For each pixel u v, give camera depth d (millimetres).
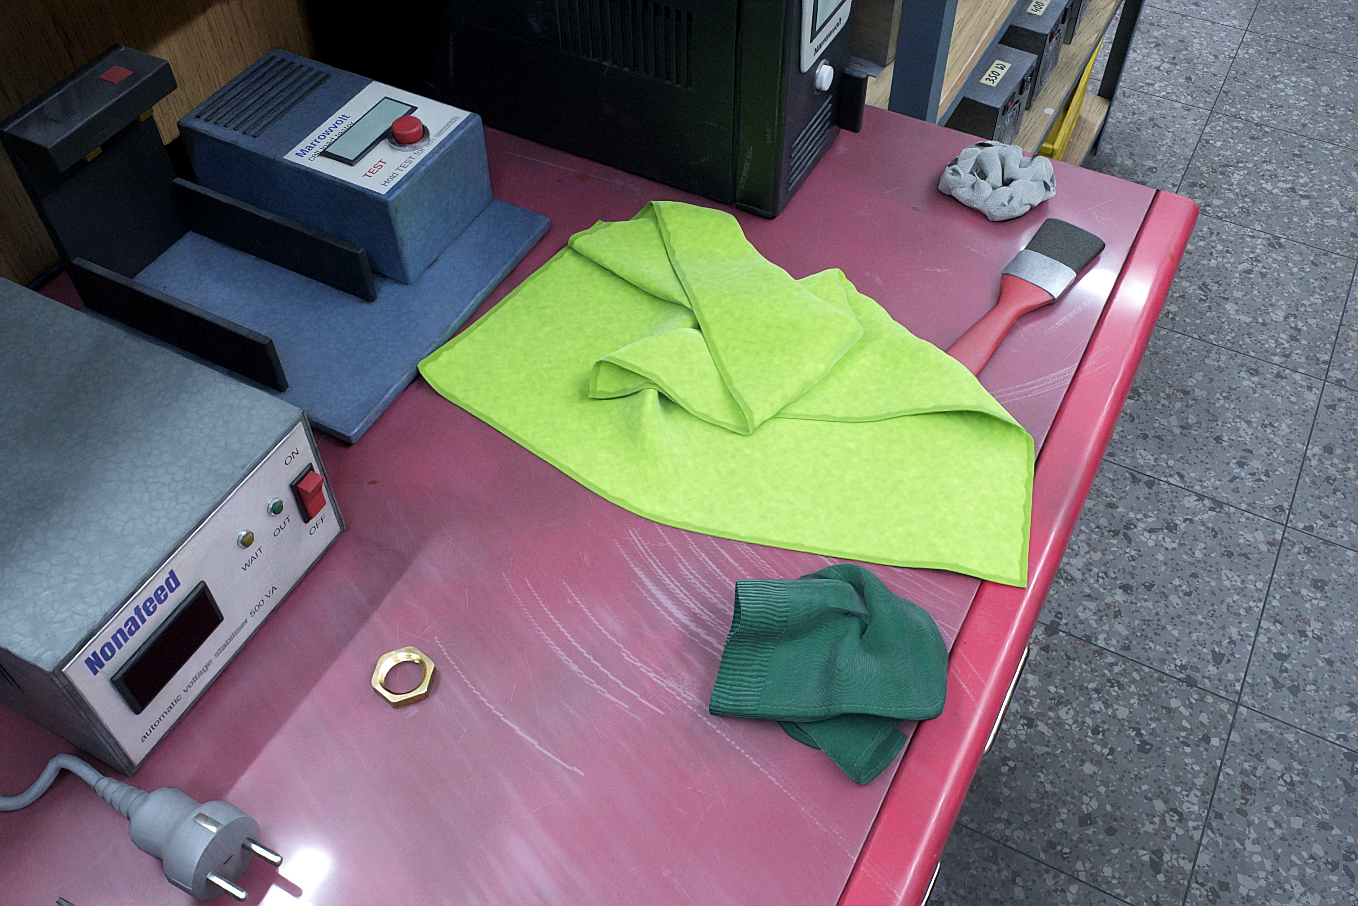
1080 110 2110
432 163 700
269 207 737
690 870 515
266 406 554
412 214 699
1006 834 1402
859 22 959
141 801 506
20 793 538
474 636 587
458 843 523
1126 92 2313
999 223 777
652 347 675
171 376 566
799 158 768
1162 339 1901
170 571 509
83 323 588
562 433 666
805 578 593
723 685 560
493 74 804
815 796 536
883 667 544
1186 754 1463
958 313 725
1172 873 1373
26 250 731
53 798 537
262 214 708
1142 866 1378
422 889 511
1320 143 2211
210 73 809
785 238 769
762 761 546
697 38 706
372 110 725
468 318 718
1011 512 630
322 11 883
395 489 644
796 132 744
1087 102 2125
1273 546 1653
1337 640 1561
